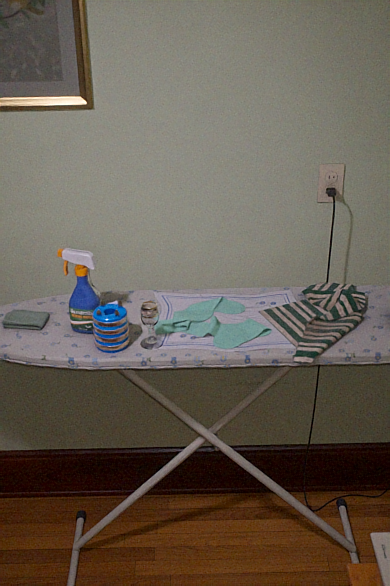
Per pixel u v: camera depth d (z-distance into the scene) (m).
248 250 2.352
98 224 2.309
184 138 2.189
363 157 2.219
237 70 2.102
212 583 2.429
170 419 2.646
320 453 2.698
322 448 2.693
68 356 1.975
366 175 2.244
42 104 2.124
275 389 2.591
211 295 2.232
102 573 2.471
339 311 2.086
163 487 2.763
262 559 2.507
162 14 2.033
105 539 2.594
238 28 2.051
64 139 2.187
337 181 2.246
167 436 2.679
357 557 2.477
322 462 2.715
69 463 2.708
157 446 2.699
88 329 2.056
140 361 1.962
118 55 2.081
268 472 2.734
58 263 2.368
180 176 2.241
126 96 2.132
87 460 2.703
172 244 2.341
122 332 1.970
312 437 2.686
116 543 2.578
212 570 2.473
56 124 2.167
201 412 2.633
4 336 2.064
